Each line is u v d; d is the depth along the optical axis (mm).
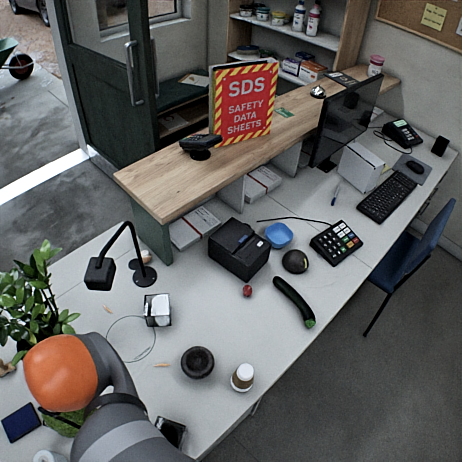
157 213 1034
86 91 2148
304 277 1215
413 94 1942
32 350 454
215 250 1188
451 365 1713
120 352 988
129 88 1707
